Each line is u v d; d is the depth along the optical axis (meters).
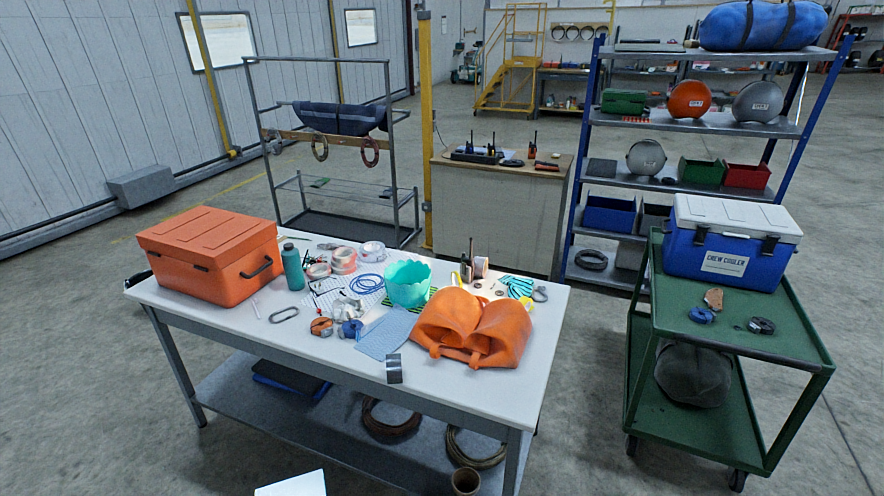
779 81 11.458
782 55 2.223
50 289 3.531
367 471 1.825
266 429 2.020
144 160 4.997
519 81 8.677
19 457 2.208
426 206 3.753
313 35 7.239
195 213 1.938
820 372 1.509
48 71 4.054
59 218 4.172
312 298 1.783
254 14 6.057
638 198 4.868
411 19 9.984
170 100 5.156
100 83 4.444
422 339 1.494
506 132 7.478
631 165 2.894
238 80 6.001
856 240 3.922
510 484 1.447
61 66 4.135
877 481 1.999
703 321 1.737
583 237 4.088
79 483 2.071
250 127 6.350
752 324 1.694
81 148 4.395
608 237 3.050
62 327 3.098
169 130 5.211
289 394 2.202
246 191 5.334
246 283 1.767
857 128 7.181
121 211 4.784
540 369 1.408
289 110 7.038
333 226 4.406
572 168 5.792
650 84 7.776
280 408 2.125
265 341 1.574
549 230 3.206
